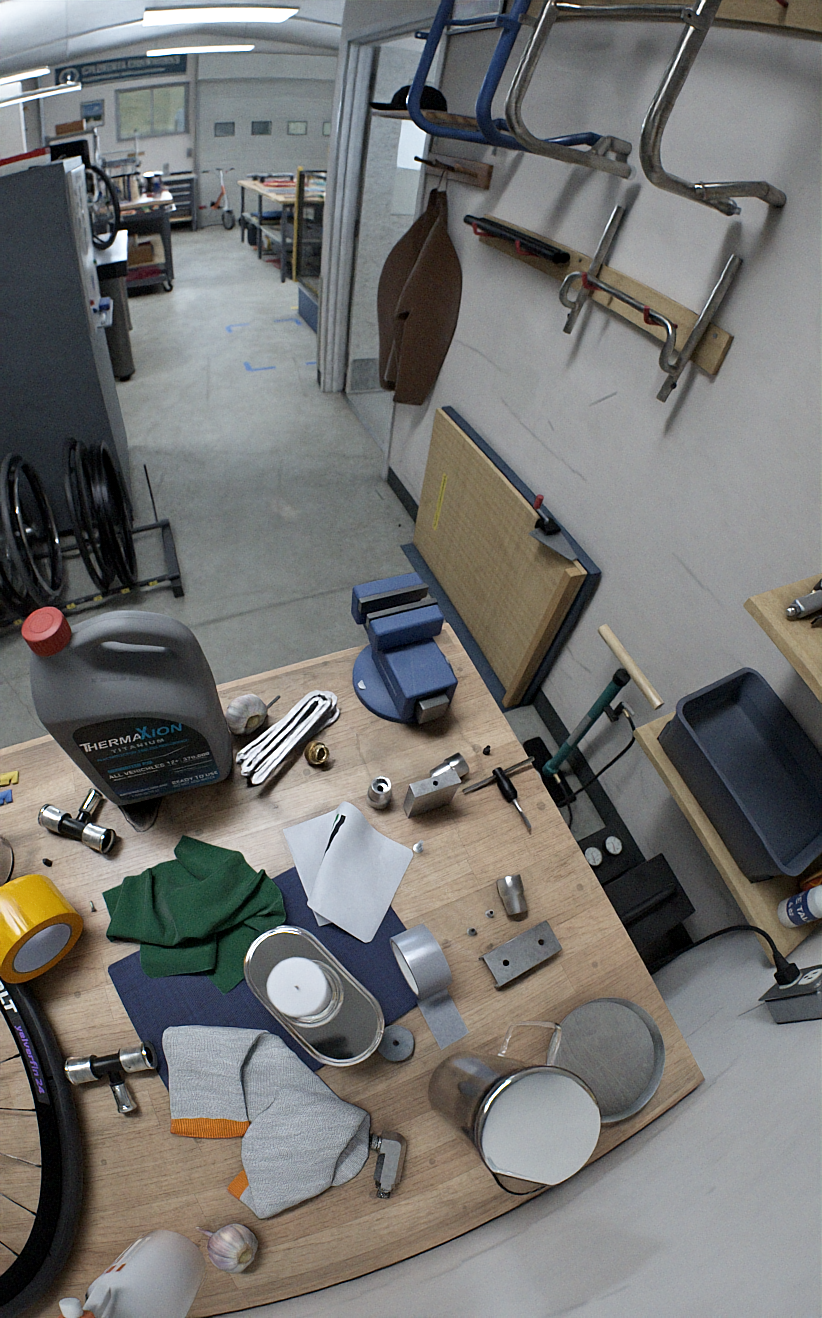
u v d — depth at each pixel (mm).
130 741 503
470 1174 432
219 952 537
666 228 805
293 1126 422
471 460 1669
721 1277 183
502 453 1621
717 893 1240
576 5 442
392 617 696
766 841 758
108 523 1553
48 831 581
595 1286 236
